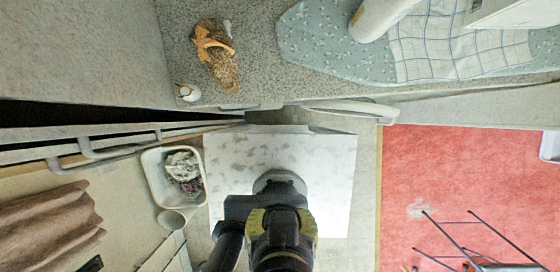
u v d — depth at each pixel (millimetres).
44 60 199
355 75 380
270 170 547
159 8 401
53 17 212
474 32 361
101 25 271
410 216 1505
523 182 1433
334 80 432
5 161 204
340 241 1561
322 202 579
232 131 715
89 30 252
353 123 1337
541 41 364
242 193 574
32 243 598
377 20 284
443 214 1499
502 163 1399
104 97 264
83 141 270
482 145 1369
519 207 1481
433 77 379
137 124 323
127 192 1071
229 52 316
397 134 1354
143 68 349
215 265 288
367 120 1331
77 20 238
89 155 277
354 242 1562
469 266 1612
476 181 1433
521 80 429
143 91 343
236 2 397
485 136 1354
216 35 305
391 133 1353
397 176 1428
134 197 1116
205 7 400
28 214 597
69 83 221
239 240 360
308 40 366
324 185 566
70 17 230
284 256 126
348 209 584
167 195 1282
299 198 393
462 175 1423
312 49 370
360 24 315
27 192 658
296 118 1328
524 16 312
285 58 381
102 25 273
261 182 516
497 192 1453
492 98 541
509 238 1546
